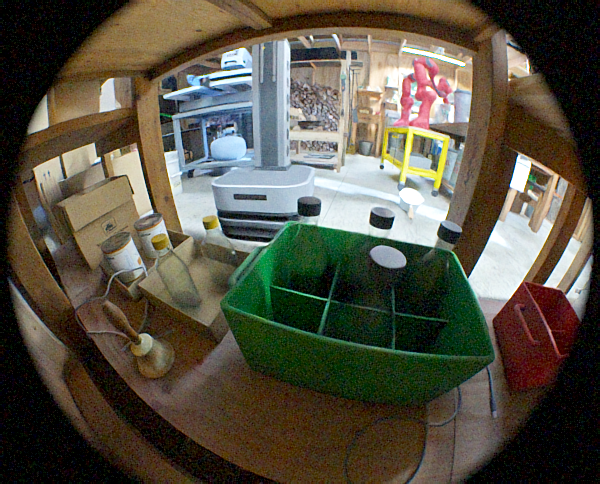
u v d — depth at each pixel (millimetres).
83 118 253
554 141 138
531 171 2015
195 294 387
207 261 486
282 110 766
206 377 242
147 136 464
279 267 313
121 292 365
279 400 224
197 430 166
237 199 735
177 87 3145
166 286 398
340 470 131
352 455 148
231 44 287
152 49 239
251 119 3751
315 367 179
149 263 464
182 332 308
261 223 776
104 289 362
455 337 182
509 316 238
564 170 146
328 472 130
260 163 920
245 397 223
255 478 175
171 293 382
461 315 185
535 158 185
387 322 244
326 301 259
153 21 140
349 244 307
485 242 338
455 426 146
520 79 103
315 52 2767
